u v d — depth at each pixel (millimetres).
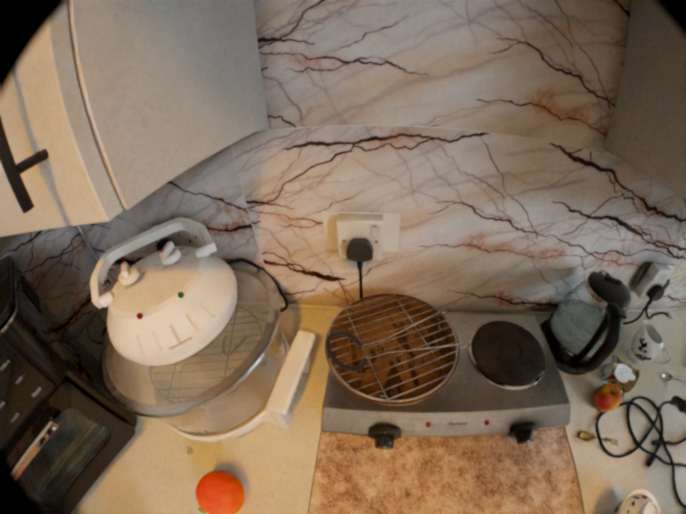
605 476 306
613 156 354
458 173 427
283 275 616
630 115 271
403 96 354
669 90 180
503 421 394
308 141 411
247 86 310
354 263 575
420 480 368
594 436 373
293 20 286
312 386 510
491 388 435
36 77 70
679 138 189
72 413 317
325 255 567
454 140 391
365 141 406
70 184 124
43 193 128
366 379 440
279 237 545
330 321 642
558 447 376
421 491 353
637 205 404
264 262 594
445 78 330
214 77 236
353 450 413
